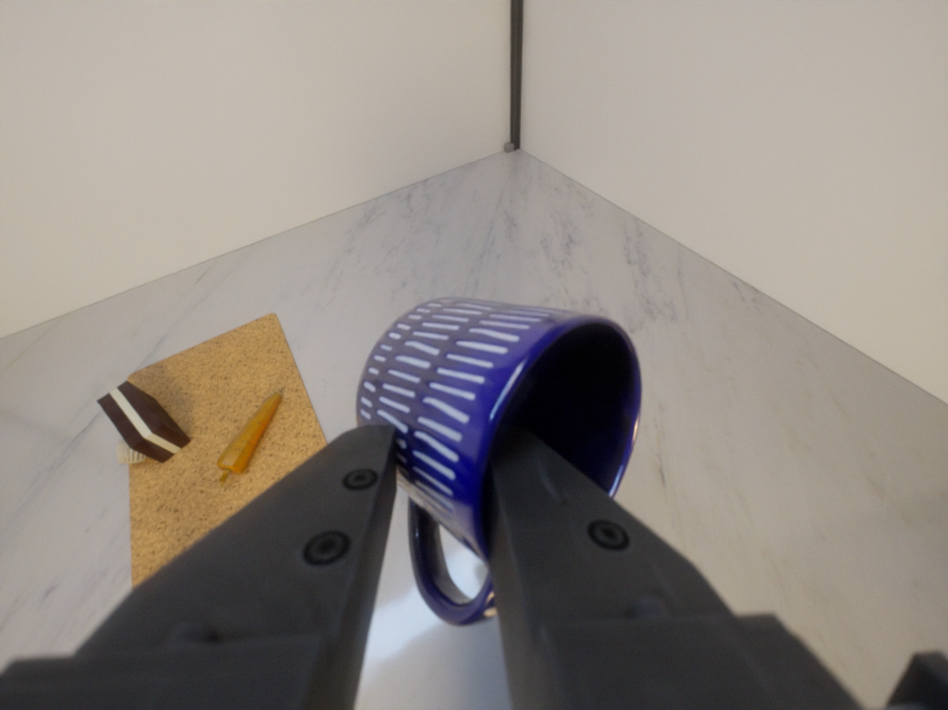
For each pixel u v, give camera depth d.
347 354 0.575
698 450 0.447
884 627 0.336
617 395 0.145
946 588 0.350
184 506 0.444
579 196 0.801
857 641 0.331
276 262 0.730
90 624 0.378
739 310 0.577
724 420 0.468
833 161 0.446
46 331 0.653
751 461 0.435
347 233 0.774
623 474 0.143
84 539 0.431
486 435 0.085
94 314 0.672
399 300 0.641
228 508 0.439
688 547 0.386
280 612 0.053
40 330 0.656
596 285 0.631
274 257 0.740
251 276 0.708
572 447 0.160
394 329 0.135
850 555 0.372
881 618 0.340
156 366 0.582
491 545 0.091
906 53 0.361
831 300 0.517
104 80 0.517
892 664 0.320
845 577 0.361
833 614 0.344
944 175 0.377
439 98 0.781
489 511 0.096
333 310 0.636
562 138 0.811
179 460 0.481
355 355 0.573
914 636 0.331
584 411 0.159
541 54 0.750
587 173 0.797
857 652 0.327
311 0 0.577
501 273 0.666
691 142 0.580
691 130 0.571
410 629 0.359
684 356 0.531
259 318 0.633
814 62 0.419
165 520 0.436
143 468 0.478
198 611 0.053
